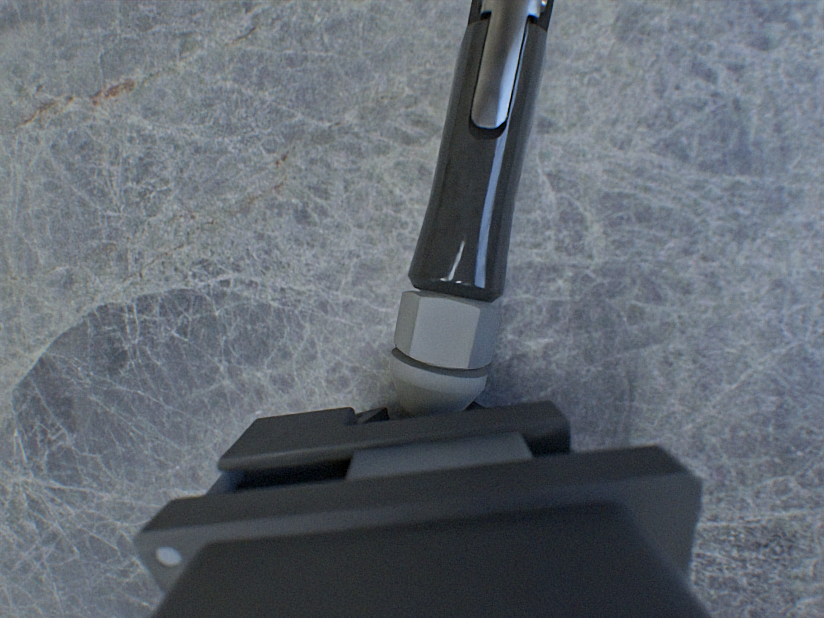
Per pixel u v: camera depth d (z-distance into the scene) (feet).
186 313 0.493
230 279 0.471
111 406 0.545
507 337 0.402
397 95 0.396
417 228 0.410
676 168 0.347
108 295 0.520
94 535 0.589
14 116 0.519
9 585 0.658
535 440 0.207
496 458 0.185
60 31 0.484
